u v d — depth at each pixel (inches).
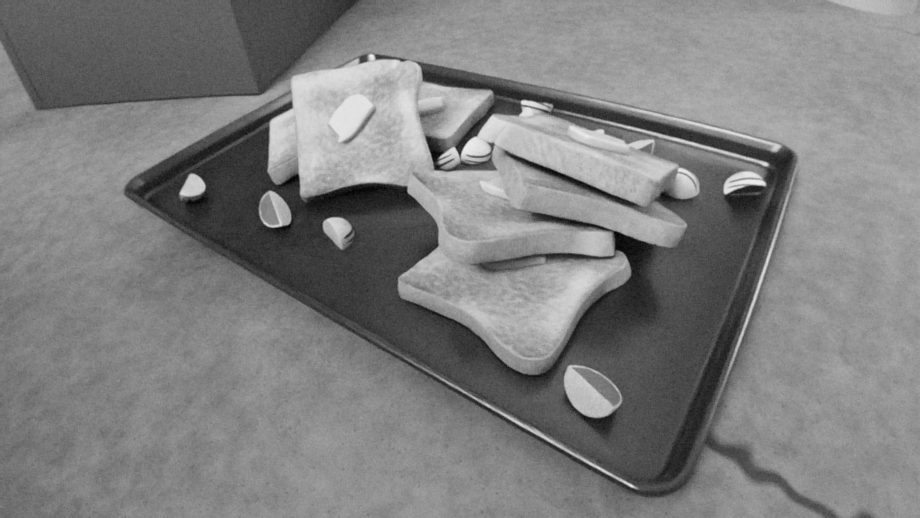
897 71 20.96
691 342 10.94
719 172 15.60
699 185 15.17
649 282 12.37
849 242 12.85
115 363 11.82
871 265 12.15
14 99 27.88
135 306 13.26
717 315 11.42
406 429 10.01
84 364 11.86
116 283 14.04
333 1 30.07
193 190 16.35
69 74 23.71
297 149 15.67
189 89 23.40
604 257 12.27
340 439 9.96
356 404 10.53
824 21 26.12
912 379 9.61
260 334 12.18
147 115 22.89
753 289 10.92
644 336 11.18
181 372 11.49
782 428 9.26
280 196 16.54
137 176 17.01
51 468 9.76
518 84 19.85
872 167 15.34
